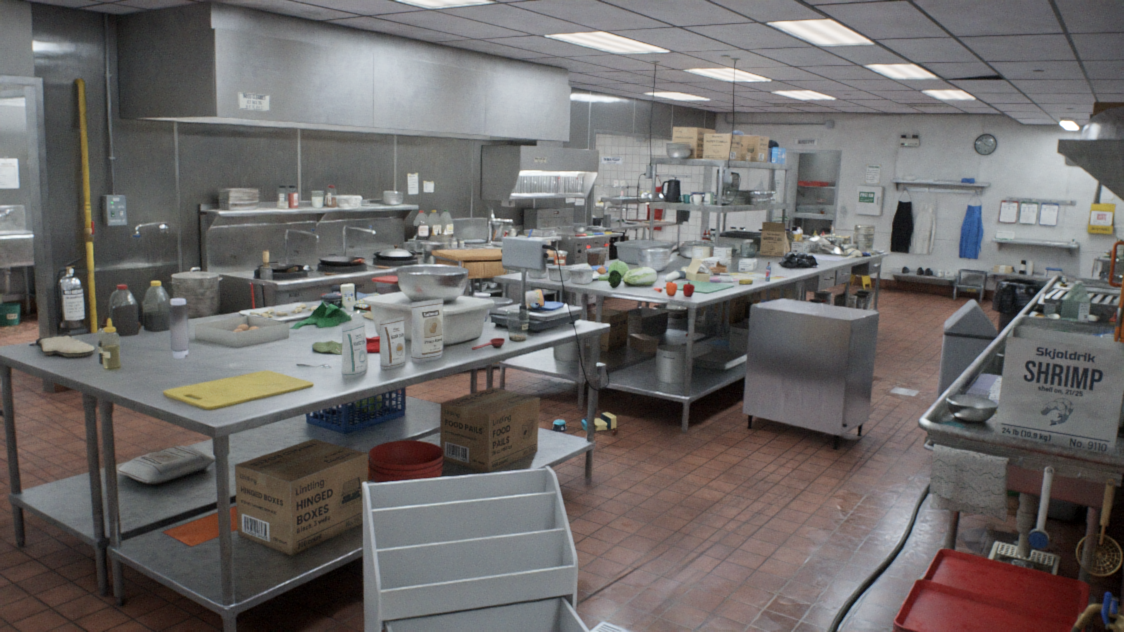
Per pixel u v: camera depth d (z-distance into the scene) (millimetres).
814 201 18789
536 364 6624
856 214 13882
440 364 3674
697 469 5168
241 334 3853
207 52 5692
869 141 13622
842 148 13871
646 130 13048
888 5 4280
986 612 2954
